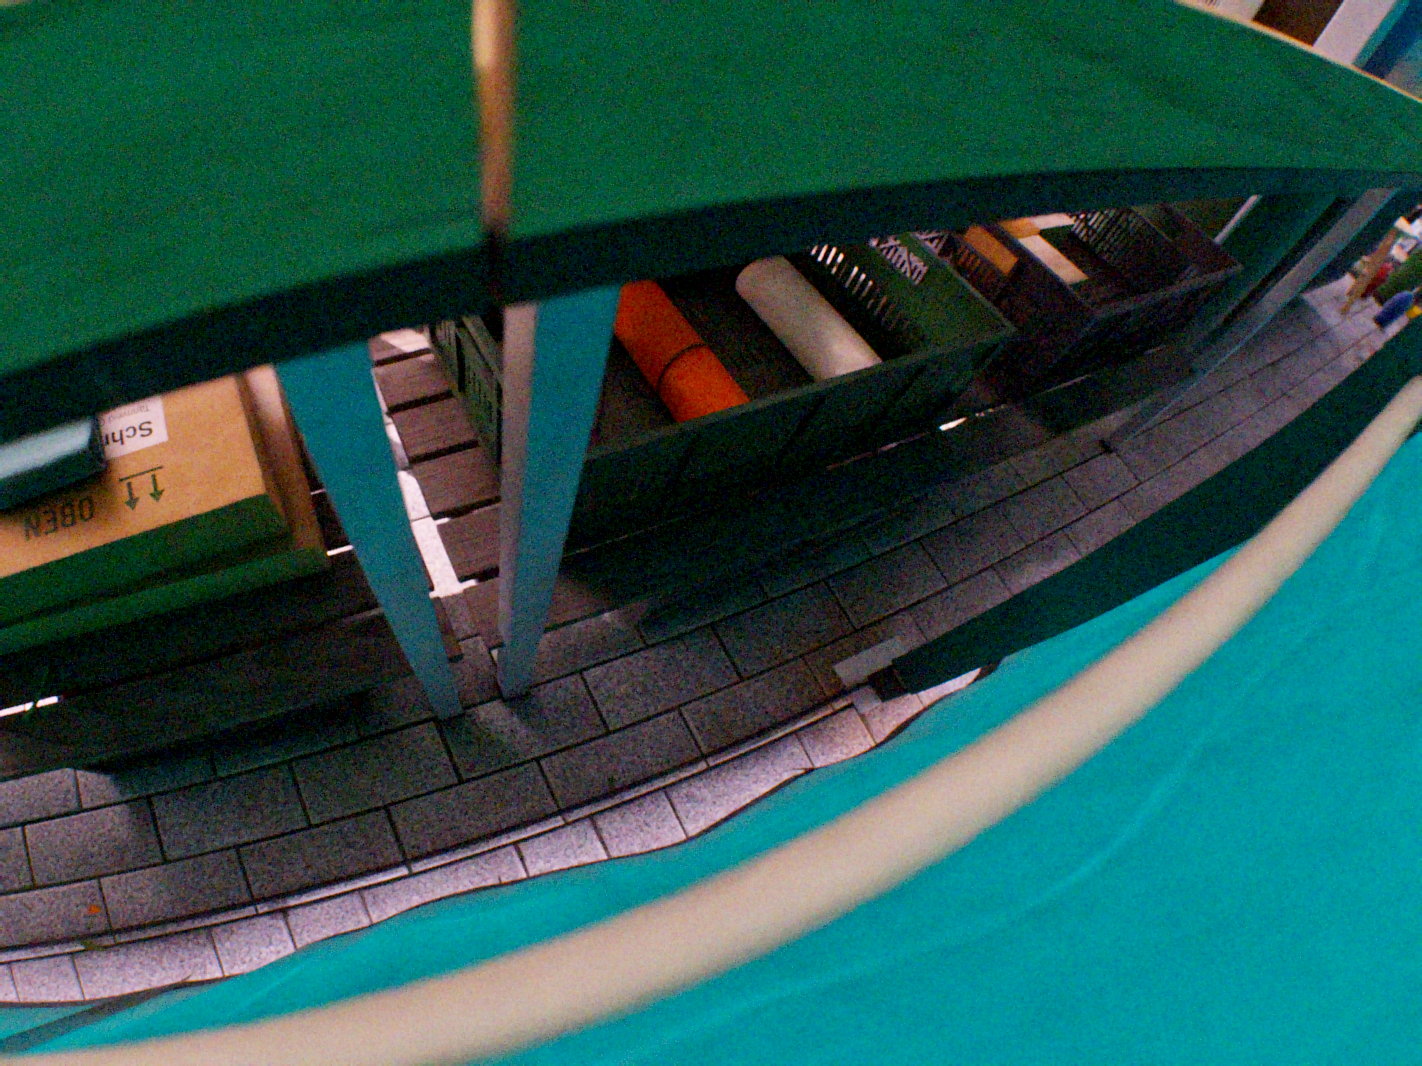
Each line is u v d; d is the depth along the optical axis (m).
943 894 0.219
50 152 0.102
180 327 0.150
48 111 0.095
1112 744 0.257
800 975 0.174
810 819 0.521
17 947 0.718
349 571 0.755
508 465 0.391
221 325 0.154
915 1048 0.103
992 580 1.066
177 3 0.088
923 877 0.254
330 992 0.325
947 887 0.225
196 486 0.630
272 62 0.104
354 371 0.244
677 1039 0.152
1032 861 0.204
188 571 0.677
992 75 0.153
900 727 0.856
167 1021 0.347
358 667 0.695
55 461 0.602
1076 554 1.092
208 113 0.108
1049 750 0.131
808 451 0.790
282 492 0.731
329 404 0.256
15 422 0.154
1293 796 0.120
